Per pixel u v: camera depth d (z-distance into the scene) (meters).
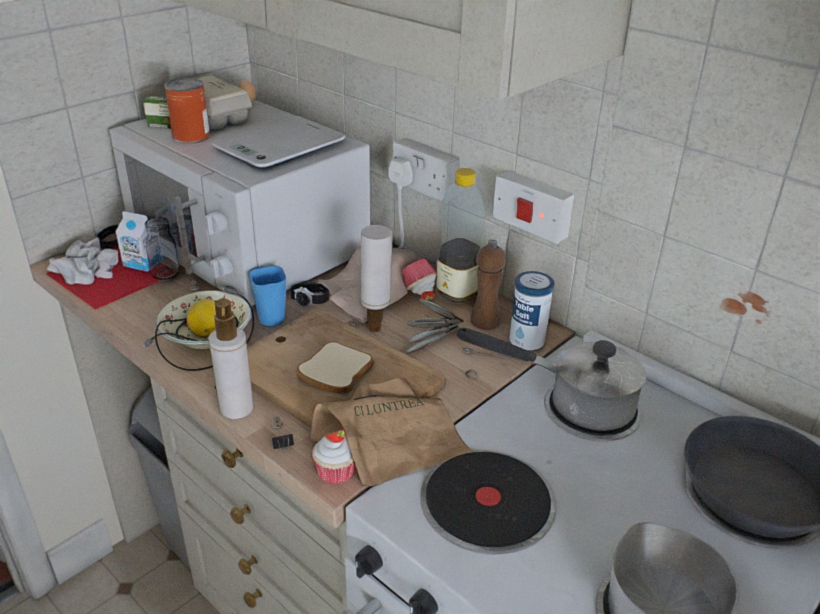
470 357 1.403
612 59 1.202
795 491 1.125
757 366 1.237
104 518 2.090
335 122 1.721
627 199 1.282
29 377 1.754
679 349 1.327
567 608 0.971
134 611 1.982
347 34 1.147
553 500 1.114
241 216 1.392
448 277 1.515
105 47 1.576
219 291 1.479
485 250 1.400
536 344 1.412
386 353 1.375
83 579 2.058
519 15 0.961
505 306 1.545
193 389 1.314
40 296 1.696
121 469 2.036
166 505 1.983
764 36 1.035
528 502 1.105
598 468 1.175
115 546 2.150
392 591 1.114
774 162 1.092
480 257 1.403
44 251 1.654
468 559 1.030
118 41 1.591
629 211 1.288
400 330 1.469
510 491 1.122
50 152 1.578
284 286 1.431
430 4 1.028
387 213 1.720
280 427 1.237
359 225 1.637
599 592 0.986
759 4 1.024
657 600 0.968
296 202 1.477
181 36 1.690
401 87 1.538
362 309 1.492
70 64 1.537
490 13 0.958
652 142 1.210
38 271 1.623
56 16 1.481
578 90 1.265
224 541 1.593
